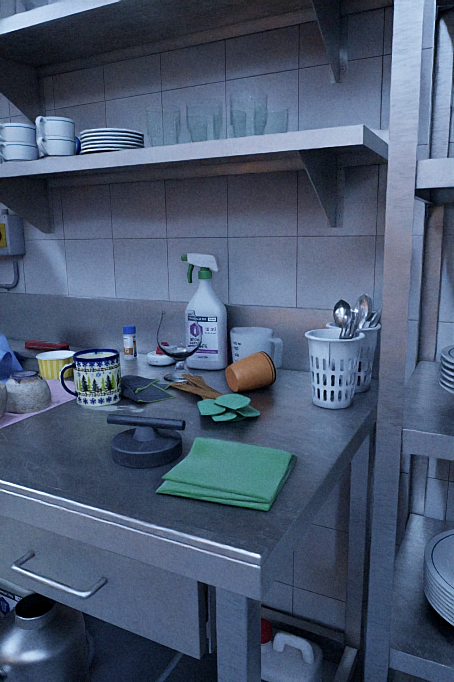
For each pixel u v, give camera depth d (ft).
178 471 2.261
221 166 4.073
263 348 4.136
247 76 3.862
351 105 3.566
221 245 4.219
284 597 4.578
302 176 3.813
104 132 3.658
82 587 2.224
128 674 4.667
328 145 2.786
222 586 1.744
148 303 4.566
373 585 2.562
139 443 2.440
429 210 3.434
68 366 3.208
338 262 3.810
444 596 2.688
